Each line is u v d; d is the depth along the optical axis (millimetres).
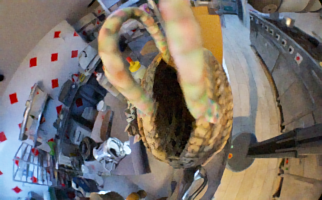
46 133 893
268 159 359
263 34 514
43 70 833
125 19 62
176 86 306
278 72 443
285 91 335
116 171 315
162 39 128
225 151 221
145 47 613
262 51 739
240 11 1343
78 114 1828
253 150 412
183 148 259
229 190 469
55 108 1228
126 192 253
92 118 1623
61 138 898
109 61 58
